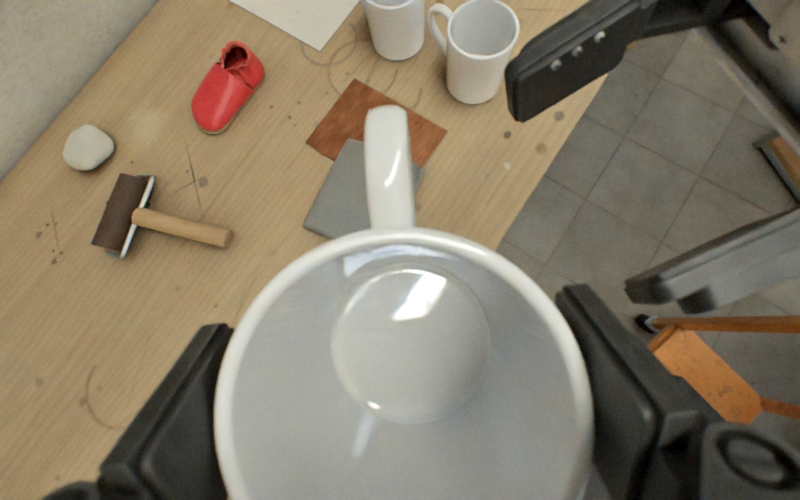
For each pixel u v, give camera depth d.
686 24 0.119
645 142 1.411
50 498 0.060
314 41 0.551
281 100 0.537
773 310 1.259
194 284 0.490
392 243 0.082
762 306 1.264
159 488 0.066
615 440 0.071
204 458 0.078
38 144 0.553
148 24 0.582
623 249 1.337
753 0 0.111
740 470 0.052
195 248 0.500
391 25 0.467
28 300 0.503
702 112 1.418
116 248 0.478
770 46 0.115
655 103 1.440
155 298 0.490
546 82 0.116
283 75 0.545
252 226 0.501
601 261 1.334
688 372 1.041
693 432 0.062
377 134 0.086
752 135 1.386
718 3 0.110
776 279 0.089
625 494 0.069
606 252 1.339
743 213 1.331
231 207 0.509
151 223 0.469
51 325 0.494
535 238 1.369
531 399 0.106
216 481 0.082
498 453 0.111
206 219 0.508
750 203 1.336
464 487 0.109
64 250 0.514
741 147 1.380
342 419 0.142
